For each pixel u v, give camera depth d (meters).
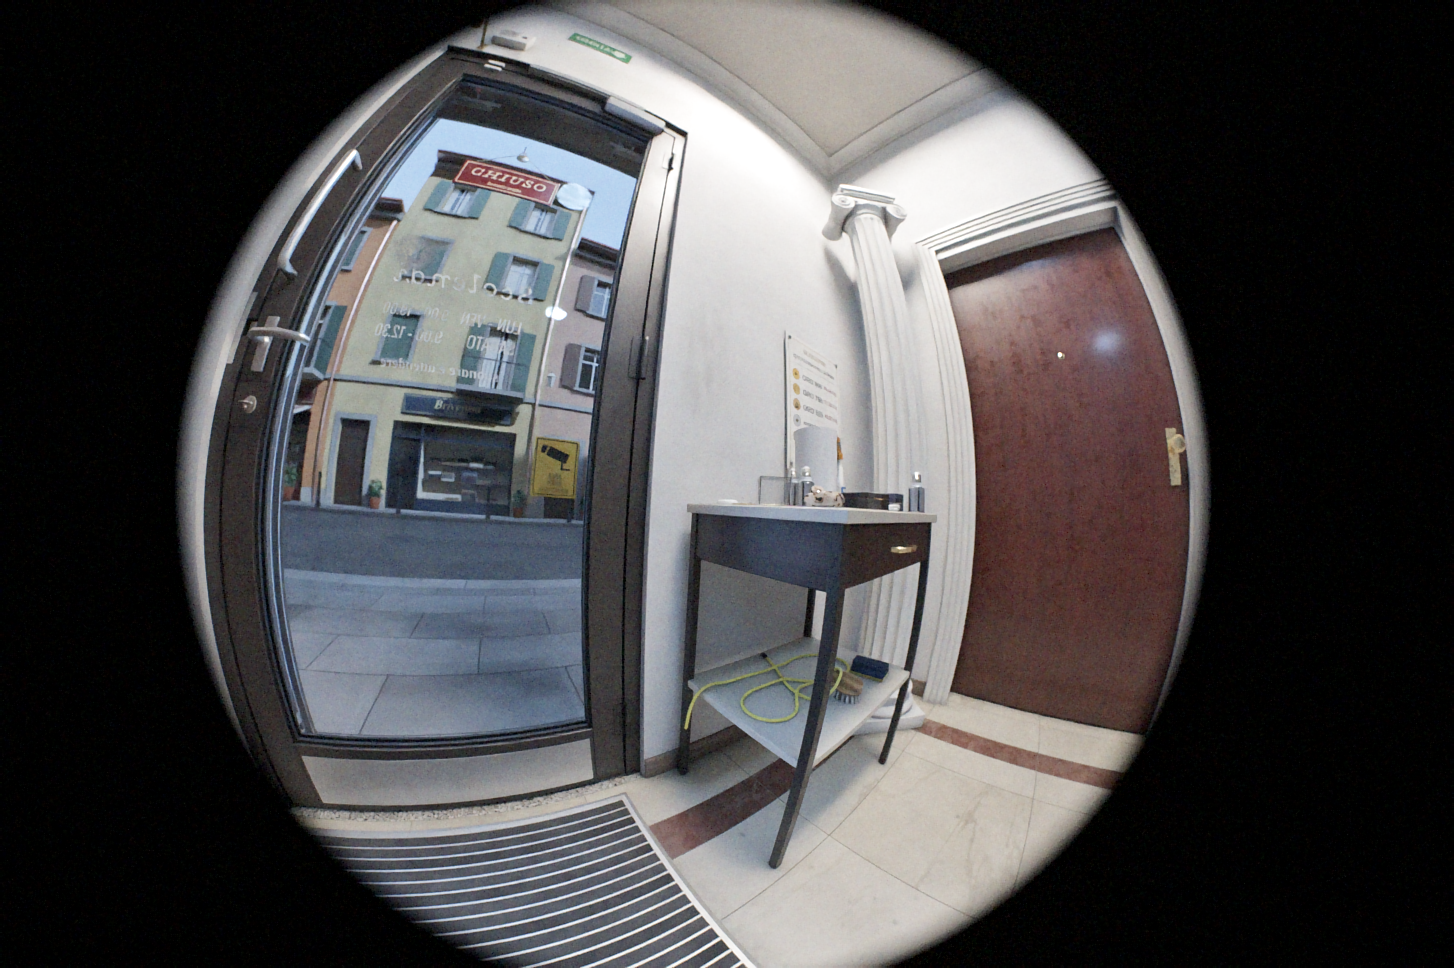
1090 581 0.587
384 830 0.264
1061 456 0.717
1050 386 0.739
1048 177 0.458
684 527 0.764
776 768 0.710
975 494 0.935
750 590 0.889
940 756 0.623
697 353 0.795
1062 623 0.648
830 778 0.642
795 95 0.934
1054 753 0.427
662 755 0.696
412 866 0.220
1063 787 0.300
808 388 1.048
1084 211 0.396
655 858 0.406
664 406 0.737
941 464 1.062
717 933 0.234
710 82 0.872
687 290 0.780
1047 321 0.709
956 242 0.896
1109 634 0.484
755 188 0.989
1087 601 0.583
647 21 0.539
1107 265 0.431
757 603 0.906
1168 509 0.355
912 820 0.428
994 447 0.950
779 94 0.946
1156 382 0.371
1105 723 0.390
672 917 0.267
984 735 0.645
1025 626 0.769
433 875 0.224
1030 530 0.811
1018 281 0.777
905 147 0.973
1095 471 0.603
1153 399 0.391
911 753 0.674
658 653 0.714
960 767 0.549
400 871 0.196
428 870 0.229
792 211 1.131
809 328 1.106
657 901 0.301
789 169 1.178
